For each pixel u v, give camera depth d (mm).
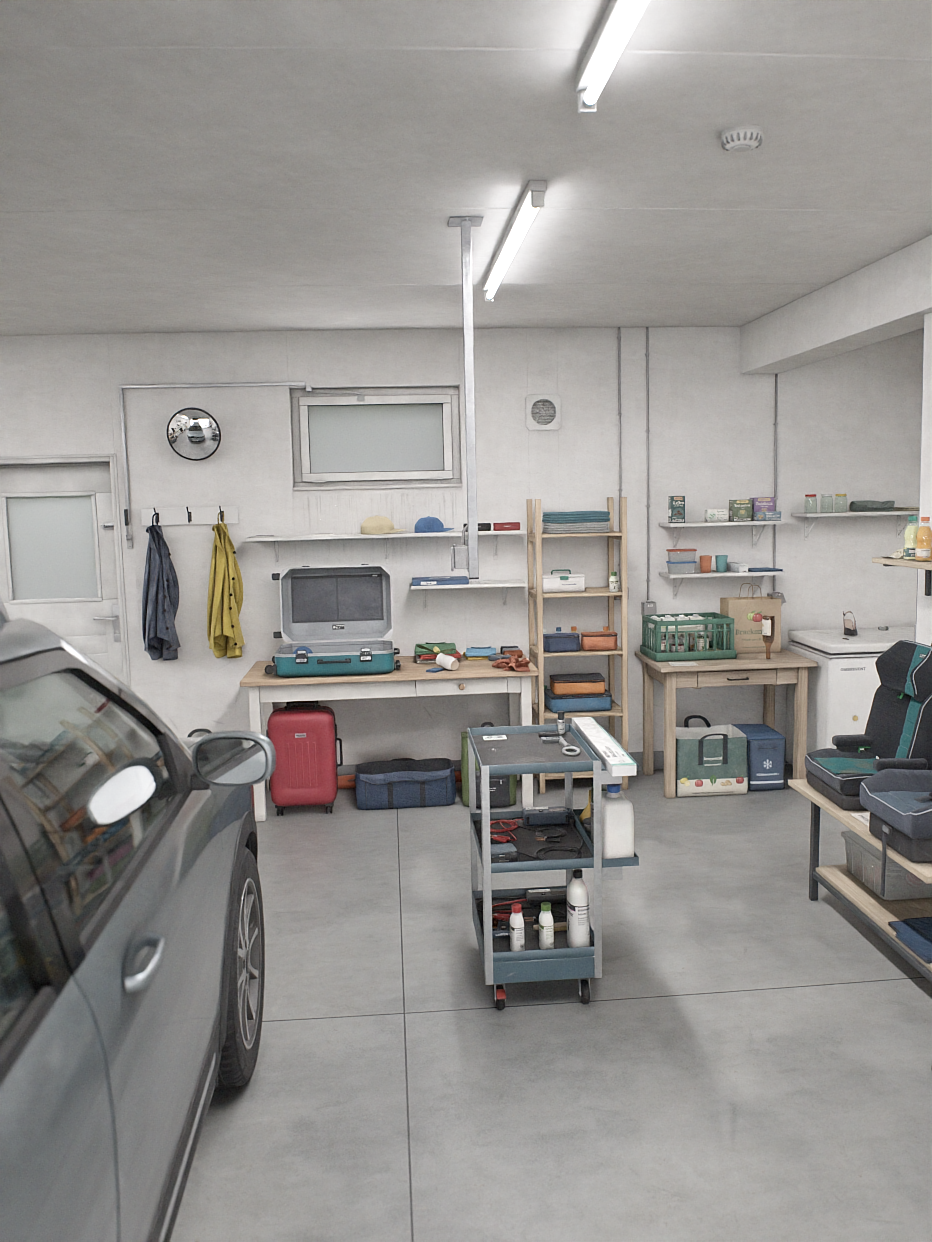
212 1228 2355
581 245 3934
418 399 5920
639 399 5967
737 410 6023
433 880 4525
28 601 5986
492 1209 2404
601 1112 2781
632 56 2221
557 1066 3015
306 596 5883
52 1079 1291
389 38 2107
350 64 2231
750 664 5565
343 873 4633
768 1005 3340
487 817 3246
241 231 3605
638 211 3469
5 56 2127
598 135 2718
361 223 3544
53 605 6005
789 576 6173
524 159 2903
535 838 3538
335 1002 3436
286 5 1950
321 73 2274
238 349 5744
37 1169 1193
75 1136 1326
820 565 6181
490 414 5906
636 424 5983
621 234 3777
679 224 3649
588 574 6068
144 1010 1703
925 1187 2429
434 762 5831
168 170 2913
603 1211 2387
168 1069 1868
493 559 6010
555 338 5884
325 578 5894
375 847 4972
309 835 5172
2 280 4254
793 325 5179
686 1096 2844
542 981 3553
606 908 4171
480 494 5957
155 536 5732
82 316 5130
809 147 2838
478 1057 3075
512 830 3675
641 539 6069
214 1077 2520
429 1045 3150
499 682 5437
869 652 5567
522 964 3319
